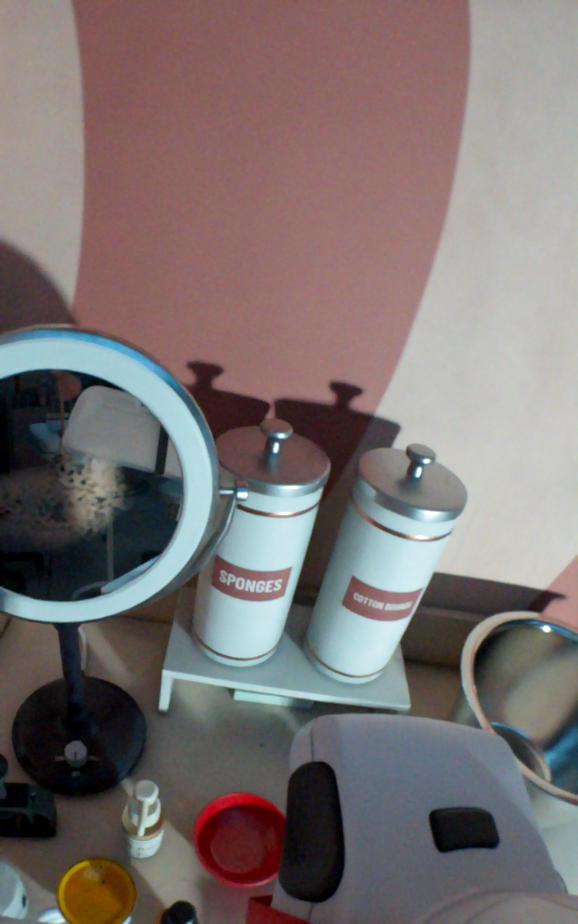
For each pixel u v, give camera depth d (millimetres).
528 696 538
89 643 651
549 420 426
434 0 239
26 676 609
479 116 288
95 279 445
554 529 494
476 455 469
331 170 347
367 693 505
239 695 586
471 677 444
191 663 534
